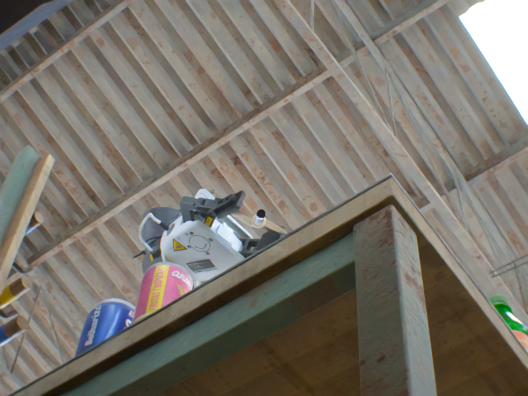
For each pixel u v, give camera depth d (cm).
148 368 88.4
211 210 130.8
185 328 89.5
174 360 86.7
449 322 88.7
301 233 86.5
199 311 89.1
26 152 170.7
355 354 91.1
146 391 89.0
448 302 87.4
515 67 890.2
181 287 103.1
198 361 86.6
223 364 92.5
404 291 72.5
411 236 81.6
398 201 81.9
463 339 89.7
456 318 88.4
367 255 78.3
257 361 92.1
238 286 87.3
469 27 879.4
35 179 165.2
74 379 94.6
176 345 88.3
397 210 82.3
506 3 868.5
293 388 93.8
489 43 883.2
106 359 92.9
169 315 91.0
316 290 81.8
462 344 90.0
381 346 68.7
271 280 86.0
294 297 82.3
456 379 92.5
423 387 65.5
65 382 94.9
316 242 84.4
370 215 82.7
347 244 82.4
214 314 88.0
